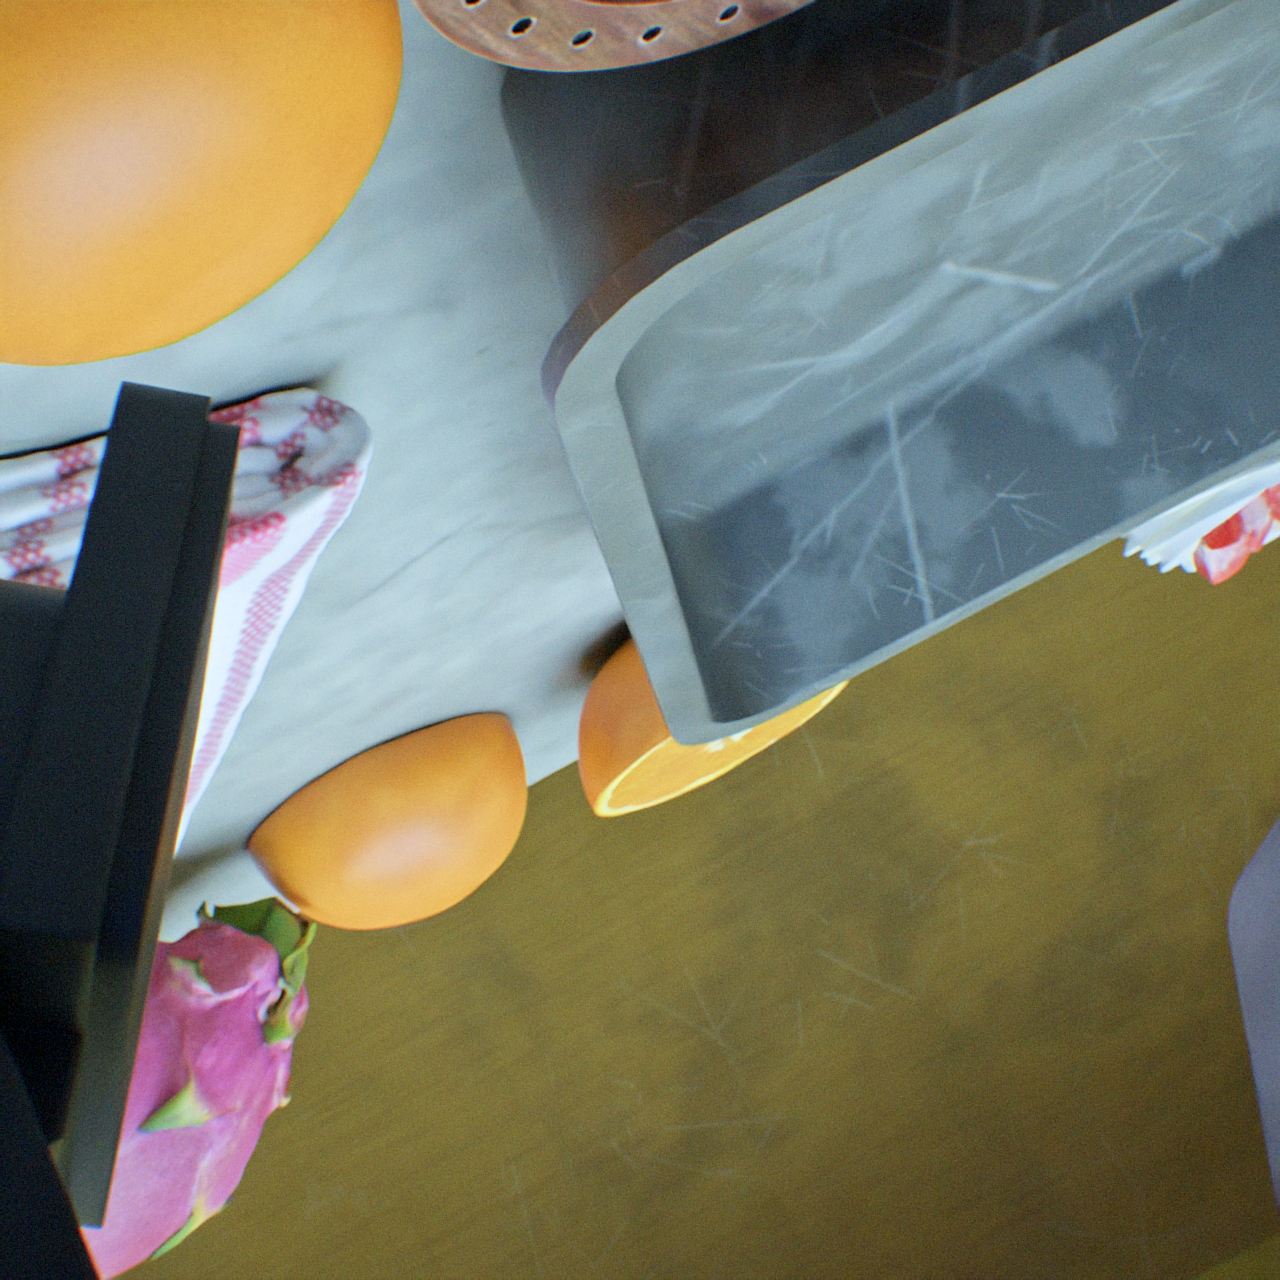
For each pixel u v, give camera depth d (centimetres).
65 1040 11.6
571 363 28.8
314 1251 153.2
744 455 49.7
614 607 56.1
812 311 44.3
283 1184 154.4
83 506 35.5
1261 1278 144.1
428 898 58.9
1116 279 50.5
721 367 44.6
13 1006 11.5
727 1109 151.1
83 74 23.8
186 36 24.1
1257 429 50.4
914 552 50.3
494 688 57.3
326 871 57.1
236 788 54.7
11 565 34.6
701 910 154.0
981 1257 146.8
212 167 25.0
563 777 157.3
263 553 37.4
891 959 151.5
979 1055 149.4
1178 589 153.7
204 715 43.5
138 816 11.7
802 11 29.4
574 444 31.2
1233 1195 145.4
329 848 56.8
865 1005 151.1
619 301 28.1
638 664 56.7
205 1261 154.1
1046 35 27.9
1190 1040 147.7
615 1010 153.5
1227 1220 145.1
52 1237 10.3
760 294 42.4
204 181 25.1
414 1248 152.3
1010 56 27.9
